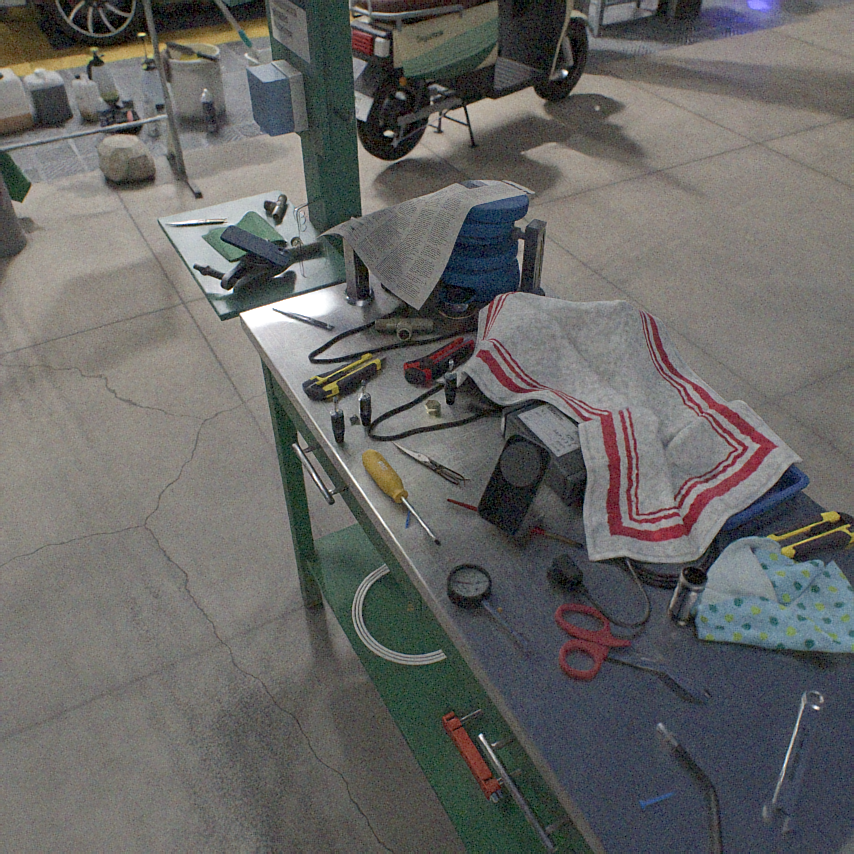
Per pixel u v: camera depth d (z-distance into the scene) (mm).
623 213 3576
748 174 3862
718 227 3477
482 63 3815
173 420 2561
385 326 1424
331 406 1286
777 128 4273
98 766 1730
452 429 1244
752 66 4992
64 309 3031
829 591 995
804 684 920
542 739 873
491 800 1459
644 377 1255
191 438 2498
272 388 1551
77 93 4321
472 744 1526
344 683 1873
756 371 2733
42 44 5380
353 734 1781
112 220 3549
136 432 2520
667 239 3402
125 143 3739
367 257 1414
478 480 1163
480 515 1078
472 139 4090
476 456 1199
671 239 3402
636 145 4119
